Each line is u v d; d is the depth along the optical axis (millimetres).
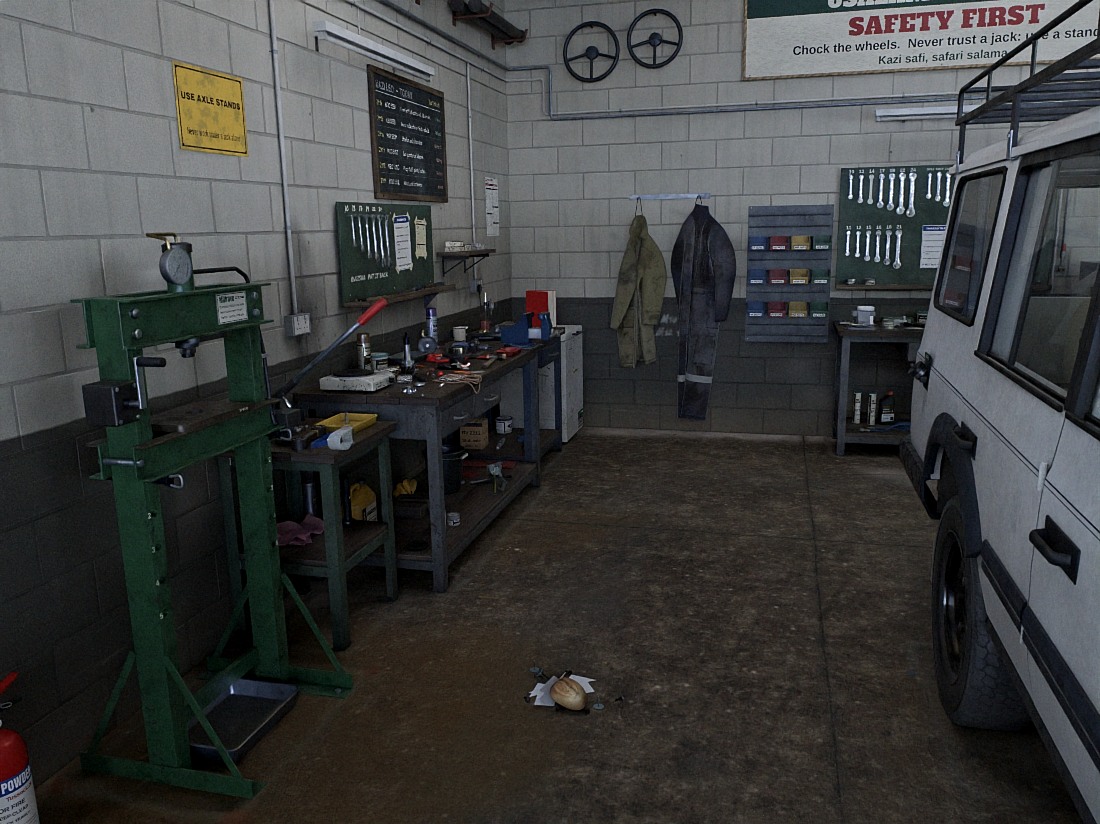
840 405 5962
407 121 4911
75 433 2666
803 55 6072
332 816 2424
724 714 2890
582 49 6465
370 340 4592
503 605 3760
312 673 3123
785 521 4741
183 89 3086
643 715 2895
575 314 6896
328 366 4171
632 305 6725
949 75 5884
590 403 7019
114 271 2801
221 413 2627
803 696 2990
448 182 5588
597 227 6709
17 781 2149
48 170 2536
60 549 2625
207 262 3258
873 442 5961
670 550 4354
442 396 3717
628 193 6596
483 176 6238
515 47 6587
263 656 3091
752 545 4399
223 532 3413
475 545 4476
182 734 2575
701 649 3336
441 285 5201
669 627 3523
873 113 6052
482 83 6156
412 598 3849
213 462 3336
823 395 6533
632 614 3648
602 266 6762
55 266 2571
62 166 2582
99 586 2786
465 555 4342
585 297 6848
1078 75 2281
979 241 3435
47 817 2438
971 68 5844
